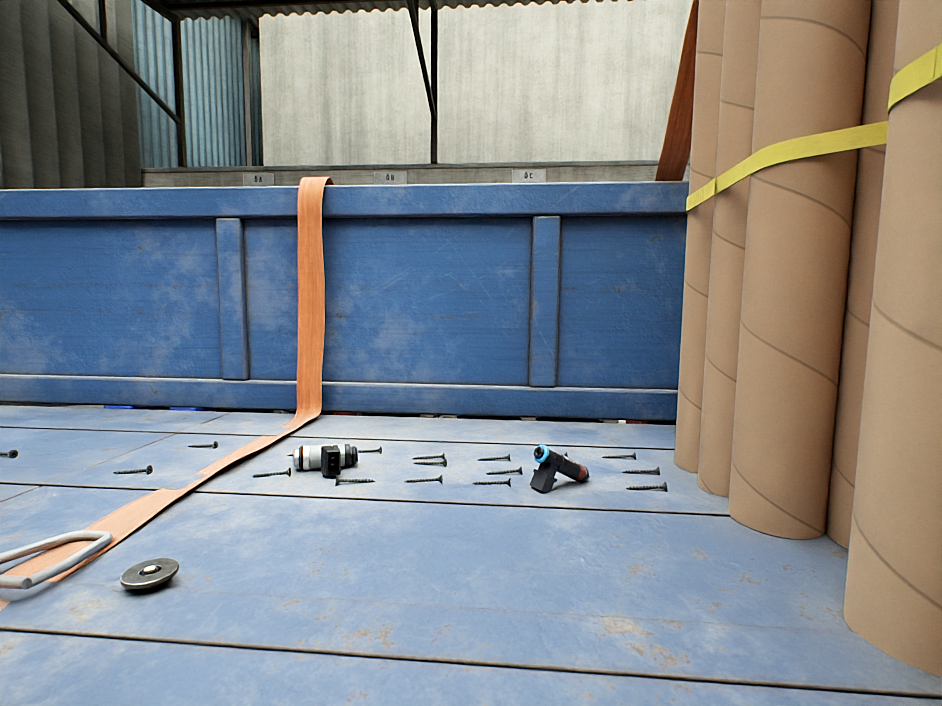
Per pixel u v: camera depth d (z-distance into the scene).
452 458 0.468
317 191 0.610
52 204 0.657
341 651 0.204
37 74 3.271
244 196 0.632
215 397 0.664
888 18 0.272
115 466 0.437
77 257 0.673
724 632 0.218
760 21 0.315
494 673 0.195
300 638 0.212
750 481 0.323
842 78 0.282
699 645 0.210
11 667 0.196
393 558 0.283
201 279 0.660
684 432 0.439
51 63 3.357
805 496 0.307
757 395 0.317
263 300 0.656
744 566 0.278
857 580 0.219
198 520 0.330
